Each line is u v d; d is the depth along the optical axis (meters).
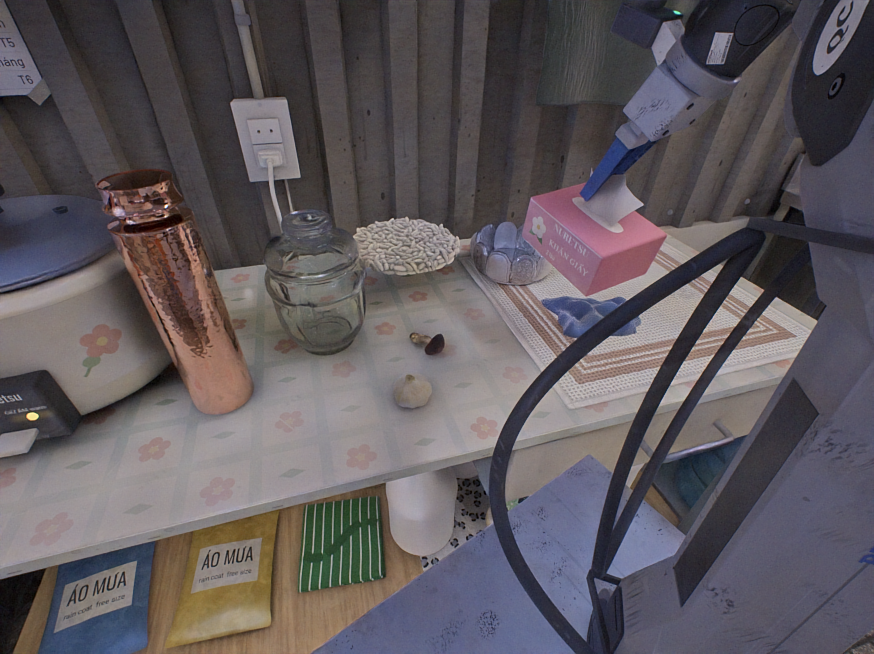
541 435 0.499
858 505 0.120
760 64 0.908
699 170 1.010
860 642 1.009
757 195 1.127
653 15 0.358
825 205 0.120
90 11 0.580
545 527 0.410
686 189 1.048
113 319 0.457
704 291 0.740
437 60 0.732
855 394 0.111
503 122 0.829
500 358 0.602
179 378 0.568
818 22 0.136
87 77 0.614
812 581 0.138
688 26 0.342
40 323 0.407
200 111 0.682
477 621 0.348
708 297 0.159
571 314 0.665
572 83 0.697
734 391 0.568
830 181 0.115
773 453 0.139
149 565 0.931
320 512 1.036
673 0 0.658
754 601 0.150
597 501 0.432
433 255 0.653
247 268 0.803
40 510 0.420
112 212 0.362
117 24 0.595
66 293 0.413
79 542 0.395
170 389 0.552
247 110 0.649
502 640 0.337
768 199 1.127
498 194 0.920
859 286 0.109
